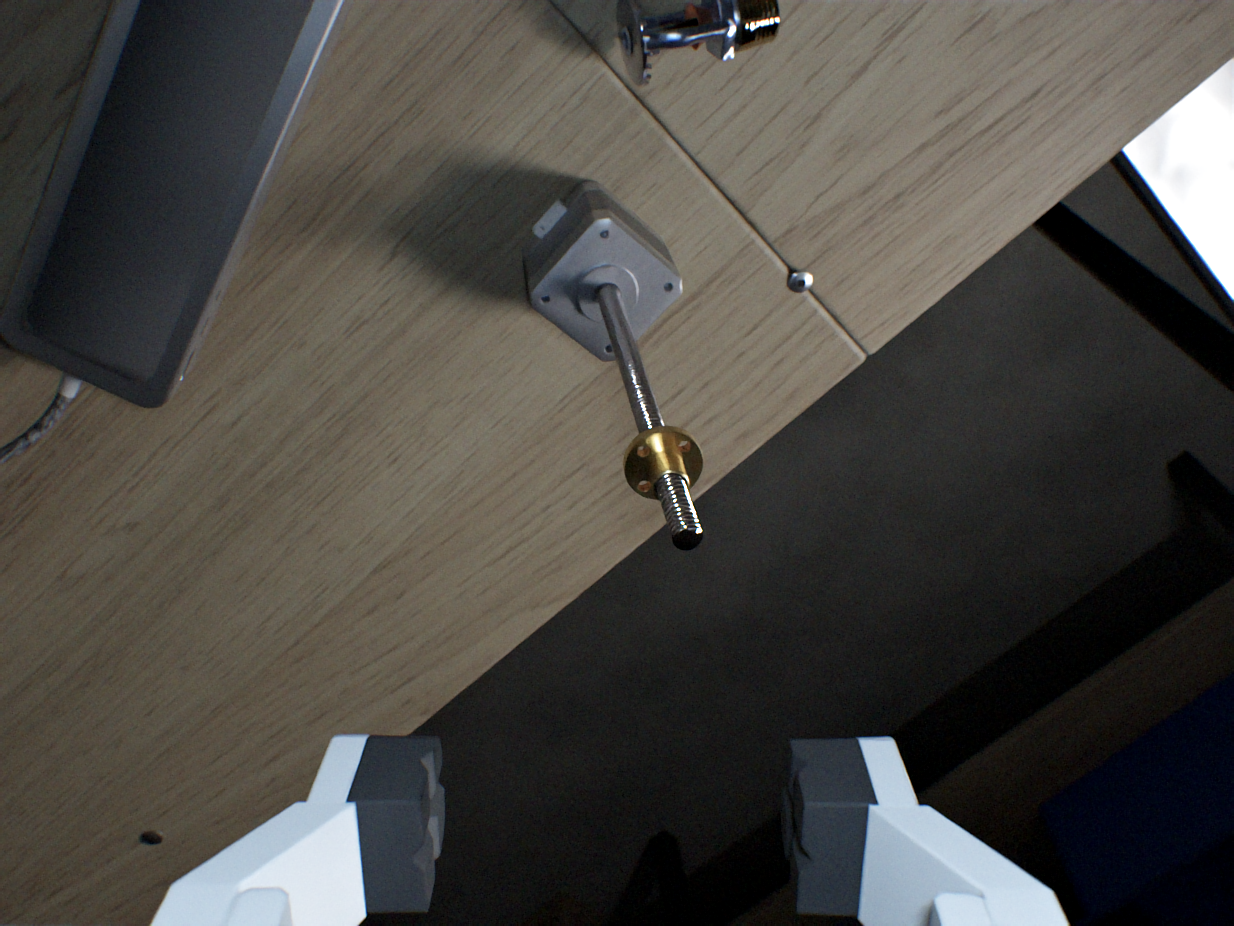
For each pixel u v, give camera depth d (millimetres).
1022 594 1809
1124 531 1771
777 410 504
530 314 464
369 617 531
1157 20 437
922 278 480
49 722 537
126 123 375
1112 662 1579
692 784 1930
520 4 402
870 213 461
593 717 1819
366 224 435
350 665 545
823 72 429
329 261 441
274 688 545
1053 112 450
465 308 459
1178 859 1492
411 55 406
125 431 466
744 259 464
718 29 391
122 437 467
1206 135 584
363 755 159
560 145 430
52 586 499
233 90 371
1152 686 1594
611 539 527
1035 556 1772
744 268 466
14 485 472
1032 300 1536
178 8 359
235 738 558
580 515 518
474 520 512
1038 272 1515
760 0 394
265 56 366
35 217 417
